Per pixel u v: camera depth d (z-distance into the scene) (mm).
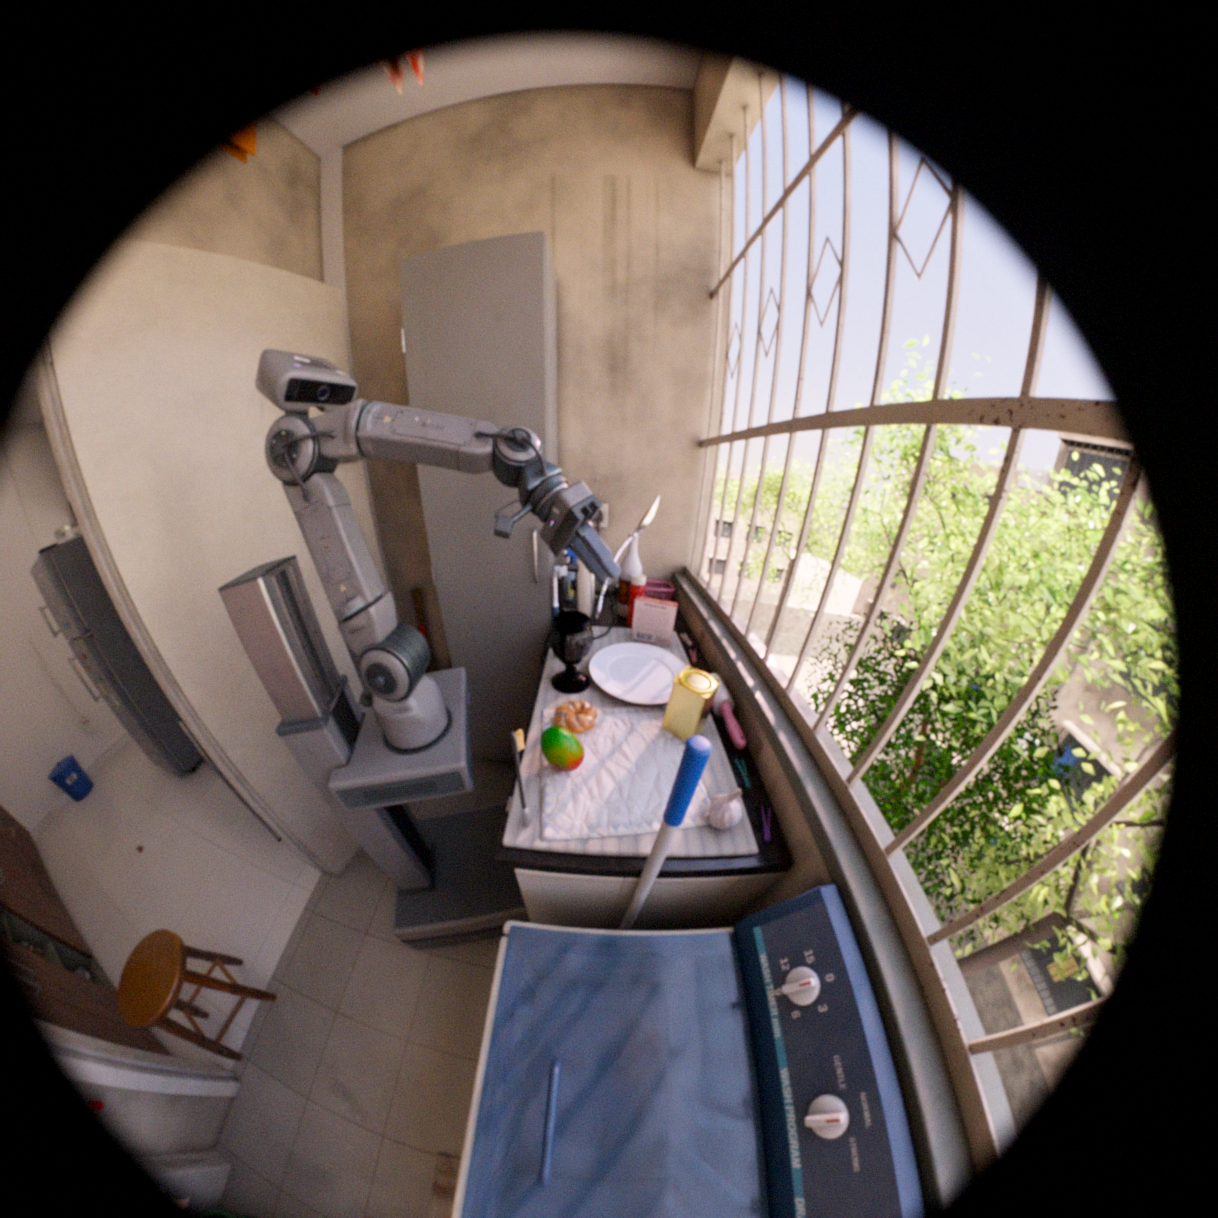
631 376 860
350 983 801
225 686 636
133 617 403
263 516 647
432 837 1065
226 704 644
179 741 1330
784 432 477
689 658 895
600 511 1114
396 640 511
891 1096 110
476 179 442
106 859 806
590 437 1000
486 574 1055
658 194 457
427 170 400
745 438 642
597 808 496
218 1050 429
